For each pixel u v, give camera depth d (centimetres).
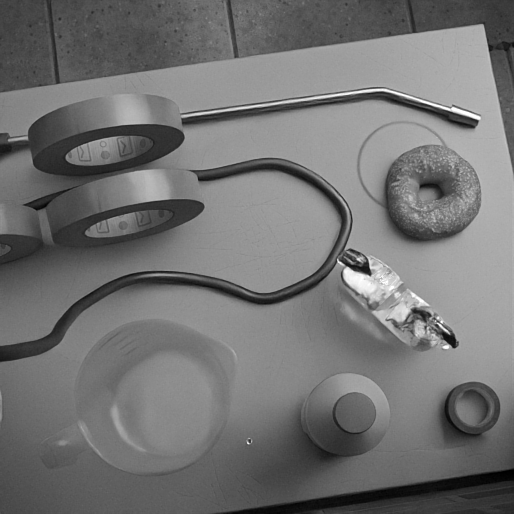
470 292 94.0
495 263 94.4
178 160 96.2
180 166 96.1
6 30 172.4
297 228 95.1
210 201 95.6
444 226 92.5
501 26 171.7
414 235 93.4
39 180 96.1
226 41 171.7
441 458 91.6
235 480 91.5
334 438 77.1
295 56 97.8
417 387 92.6
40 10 172.9
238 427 92.2
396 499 91.1
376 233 94.9
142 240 95.0
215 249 94.8
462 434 91.9
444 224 92.4
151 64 171.2
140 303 94.1
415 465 91.5
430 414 92.2
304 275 94.4
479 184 93.7
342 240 93.9
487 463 91.5
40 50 171.7
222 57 171.3
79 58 171.5
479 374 92.8
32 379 93.1
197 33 172.0
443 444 91.8
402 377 92.8
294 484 91.4
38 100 97.3
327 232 95.0
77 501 91.3
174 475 91.6
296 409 92.4
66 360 93.3
